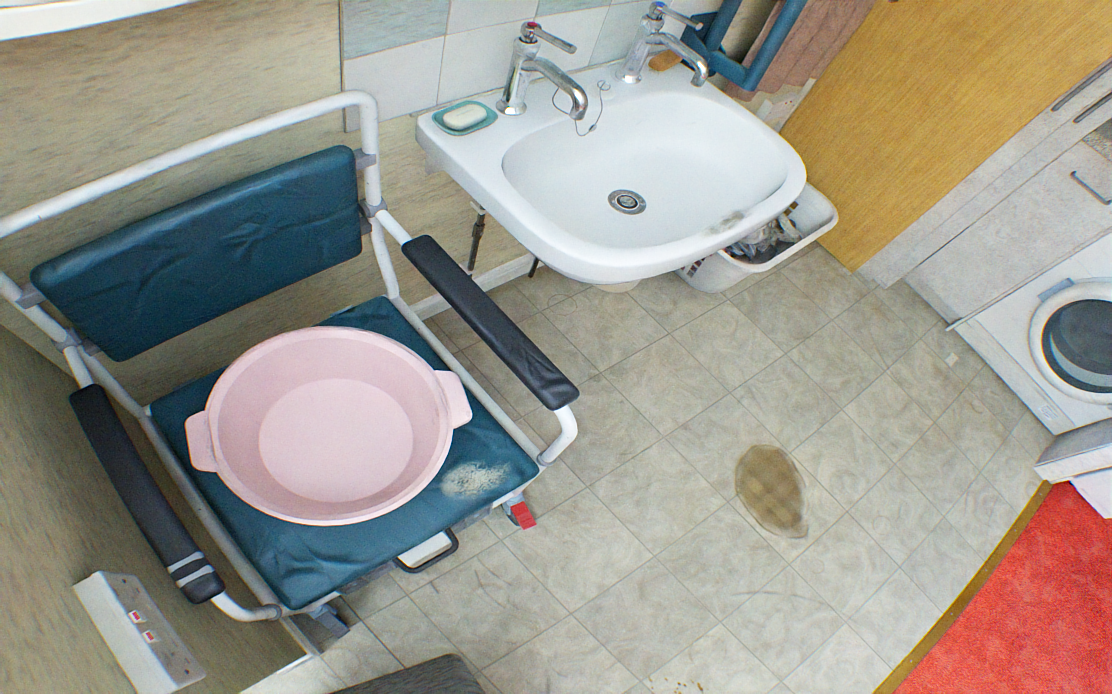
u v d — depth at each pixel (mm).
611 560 1377
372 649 1173
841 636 1360
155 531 587
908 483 1626
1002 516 1626
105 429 629
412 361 847
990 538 1579
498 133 897
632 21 965
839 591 1424
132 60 527
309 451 848
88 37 478
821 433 1656
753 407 1658
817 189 1899
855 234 1886
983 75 1269
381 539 809
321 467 840
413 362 847
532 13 819
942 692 1314
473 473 883
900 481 1624
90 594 454
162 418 827
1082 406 1677
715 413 1626
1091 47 1075
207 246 713
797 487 1557
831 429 1669
